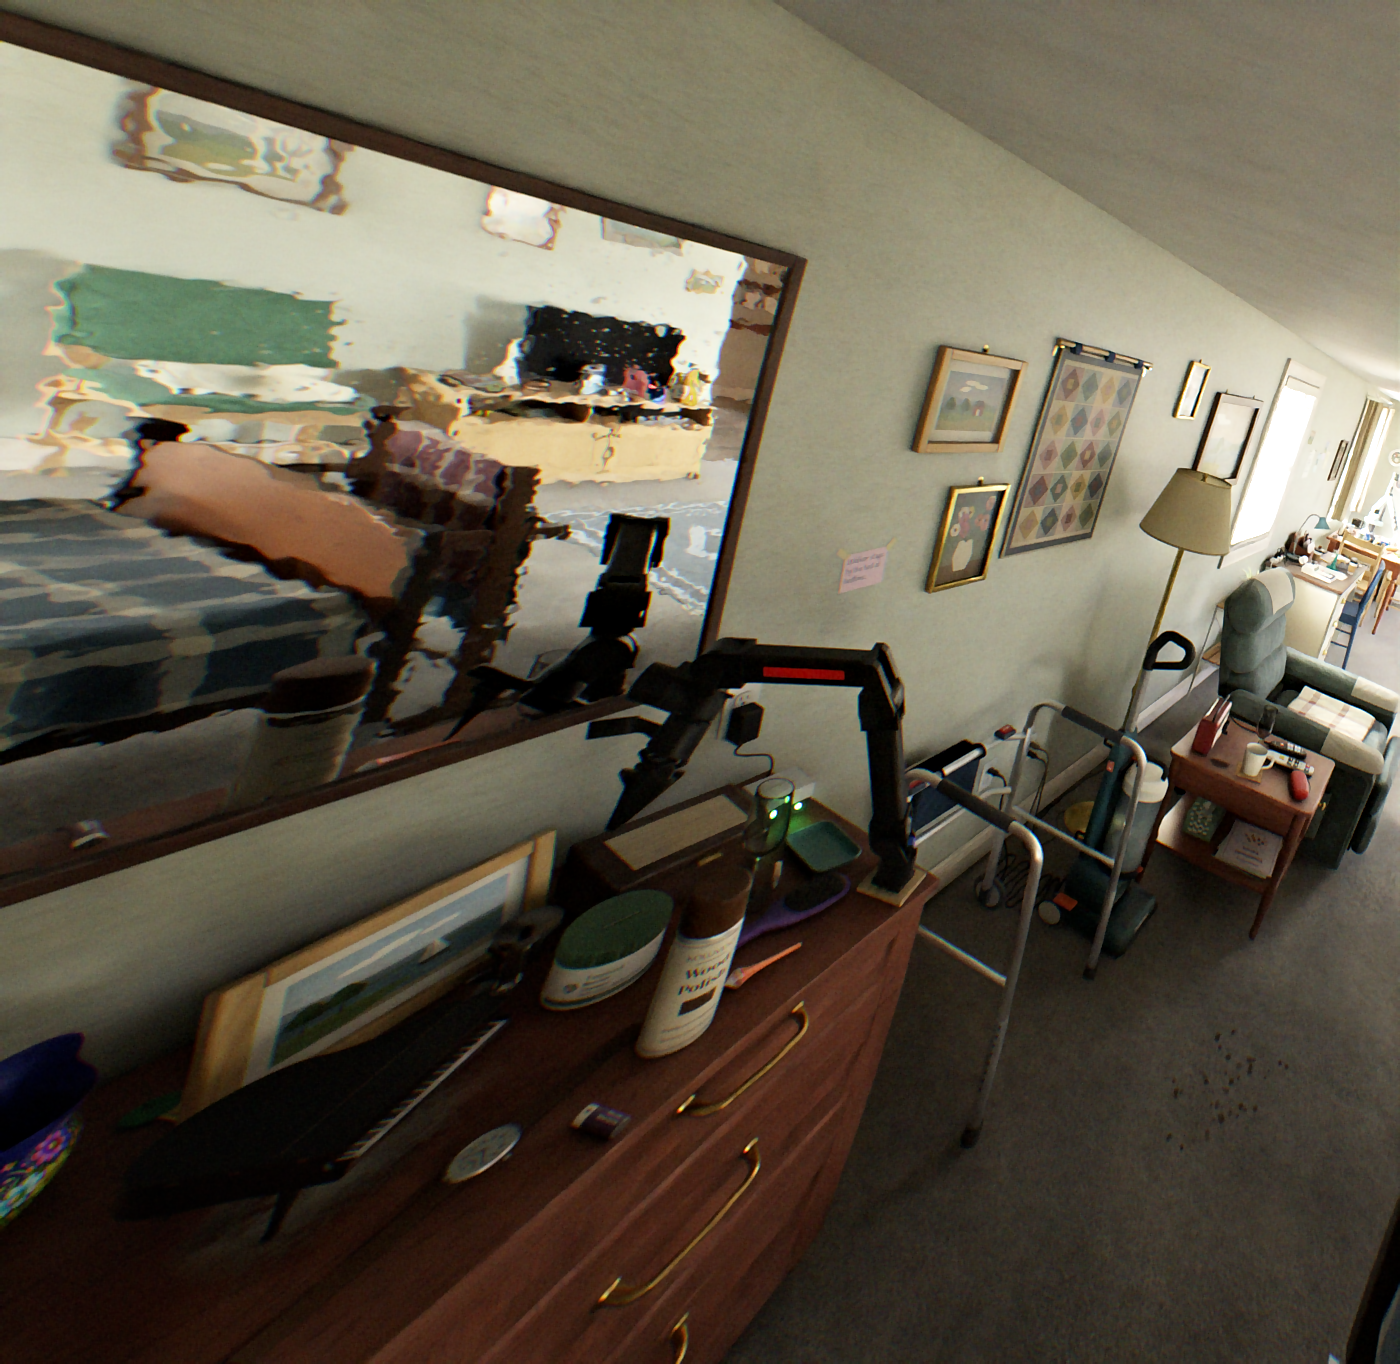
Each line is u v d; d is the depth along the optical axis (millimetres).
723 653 975
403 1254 678
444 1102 762
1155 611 3263
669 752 945
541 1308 778
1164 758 3419
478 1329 723
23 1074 674
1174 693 3971
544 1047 812
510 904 877
